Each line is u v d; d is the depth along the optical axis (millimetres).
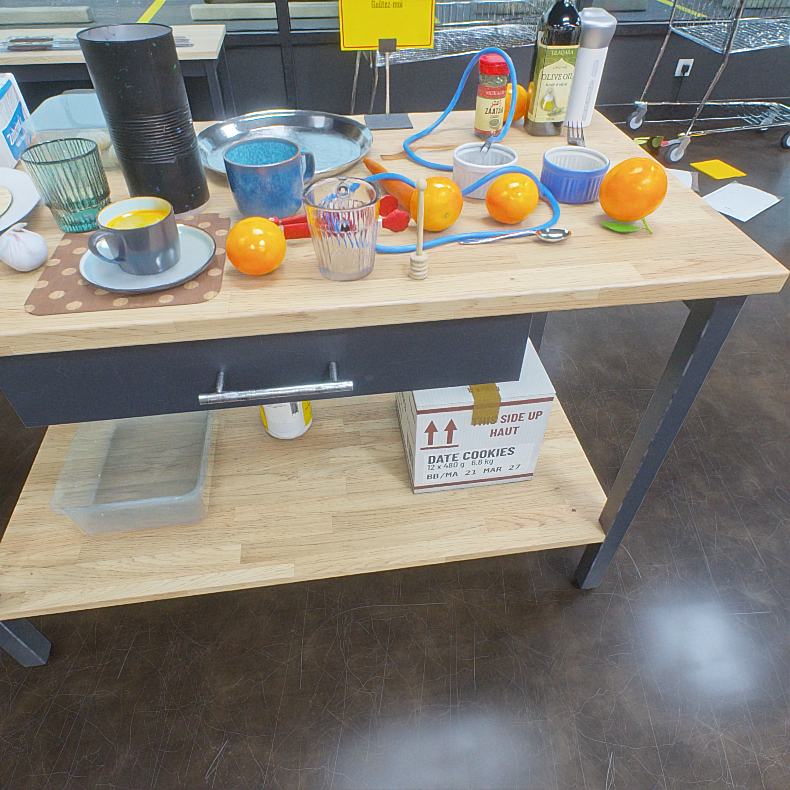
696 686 1078
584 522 1083
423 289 620
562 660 1111
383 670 1095
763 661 1112
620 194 680
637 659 1113
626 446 1514
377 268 650
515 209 692
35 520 1078
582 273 646
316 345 640
